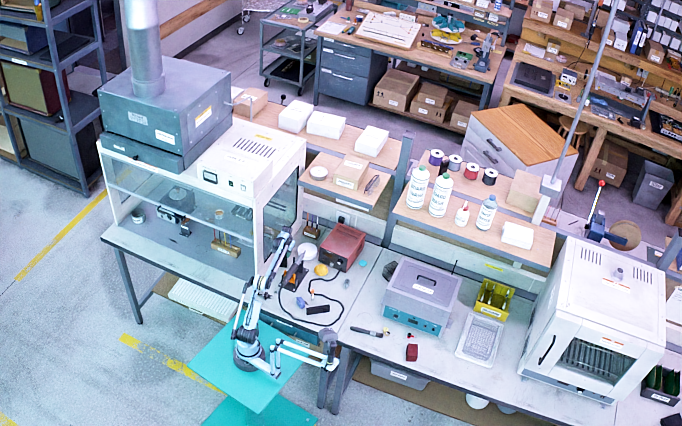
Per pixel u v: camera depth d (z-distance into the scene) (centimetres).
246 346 253.5
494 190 292.2
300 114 313.0
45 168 473.1
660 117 461.6
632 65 500.8
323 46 537.4
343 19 550.6
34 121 423.6
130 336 364.2
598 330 215.8
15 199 451.6
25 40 373.4
